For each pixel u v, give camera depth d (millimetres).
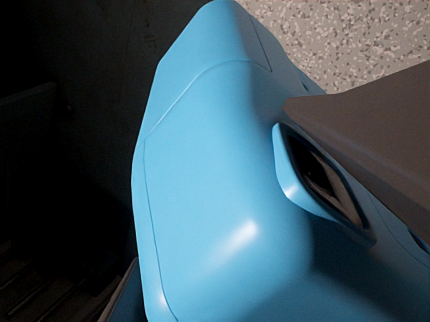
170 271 70
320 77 317
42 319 1903
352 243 62
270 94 84
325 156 81
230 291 61
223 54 93
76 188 2048
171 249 72
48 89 1778
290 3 303
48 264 1856
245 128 72
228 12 126
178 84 103
